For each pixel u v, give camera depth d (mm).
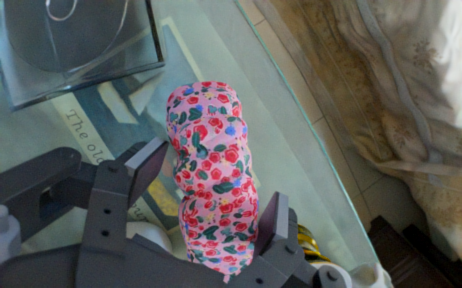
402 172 957
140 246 87
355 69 990
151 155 133
